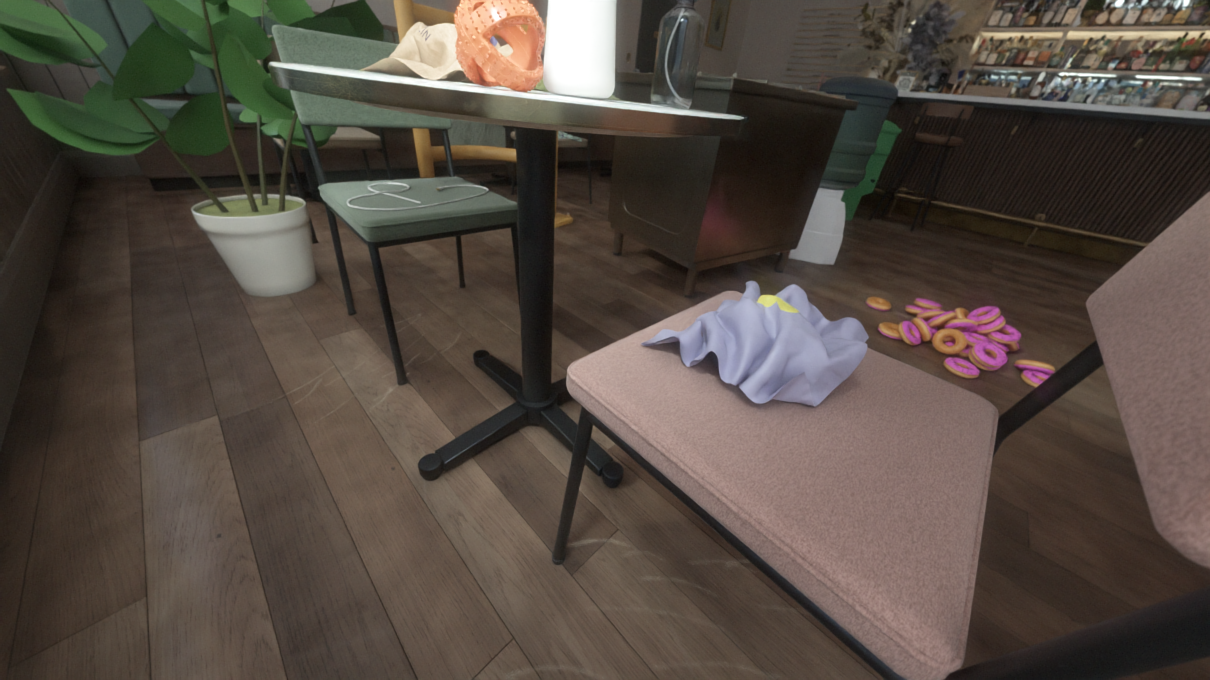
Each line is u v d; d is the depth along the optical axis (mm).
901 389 508
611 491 850
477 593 655
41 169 1812
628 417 423
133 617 581
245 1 1291
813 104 1601
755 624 658
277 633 582
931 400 494
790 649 632
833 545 311
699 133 454
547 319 853
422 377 1105
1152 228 2955
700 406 439
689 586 699
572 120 374
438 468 817
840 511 339
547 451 926
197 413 916
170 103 2186
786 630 655
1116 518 928
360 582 651
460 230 1041
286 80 409
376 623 605
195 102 1105
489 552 713
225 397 967
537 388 937
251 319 1261
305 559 672
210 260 1582
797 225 1984
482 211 1031
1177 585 797
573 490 585
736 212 1634
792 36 6030
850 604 285
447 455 839
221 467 804
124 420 878
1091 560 825
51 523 680
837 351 456
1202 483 167
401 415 975
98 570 628
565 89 484
